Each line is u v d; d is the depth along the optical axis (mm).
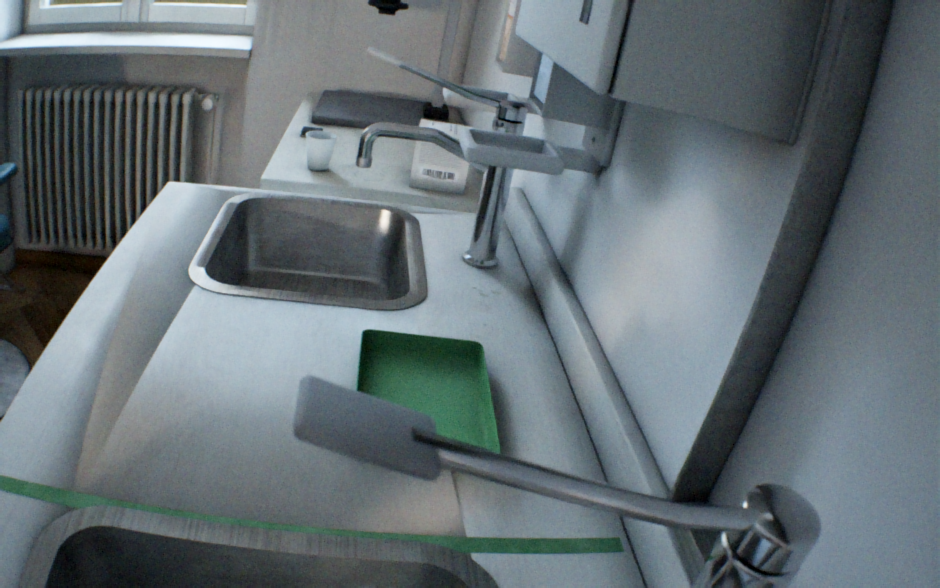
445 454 224
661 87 402
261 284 1115
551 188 1026
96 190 2161
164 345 699
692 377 555
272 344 747
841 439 359
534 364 818
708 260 548
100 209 2210
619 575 544
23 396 564
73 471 505
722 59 396
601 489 246
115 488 505
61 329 675
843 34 328
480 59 1813
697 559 449
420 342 783
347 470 600
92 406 584
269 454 594
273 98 2063
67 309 2185
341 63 2041
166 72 2131
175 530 486
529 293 981
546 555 554
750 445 456
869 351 344
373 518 555
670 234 622
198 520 503
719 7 378
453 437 669
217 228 974
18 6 1912
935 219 295
